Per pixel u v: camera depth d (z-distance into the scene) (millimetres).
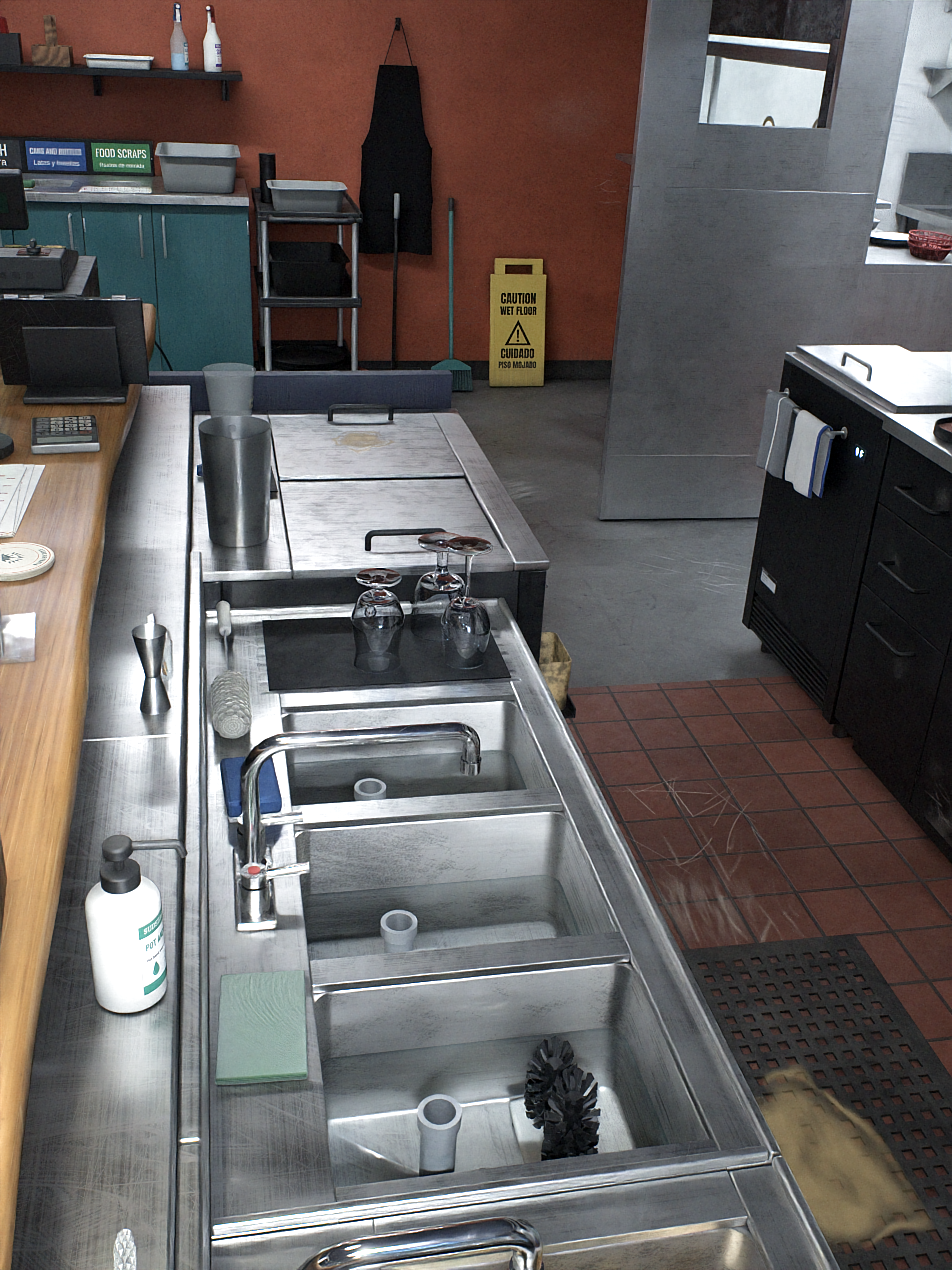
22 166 5516
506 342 6218
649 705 3459
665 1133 1322
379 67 5595
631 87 5884
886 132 4257
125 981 1089
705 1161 1147
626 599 4078
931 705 2789
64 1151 974
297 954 1384
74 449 1901
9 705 1233
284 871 1407
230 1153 1143
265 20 5461
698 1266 1129
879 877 2810
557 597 4066
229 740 1773
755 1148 1162
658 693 3523
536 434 5614
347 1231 1076
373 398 2995
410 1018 1391
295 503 2419
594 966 1412
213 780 1682
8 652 1330
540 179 5995
